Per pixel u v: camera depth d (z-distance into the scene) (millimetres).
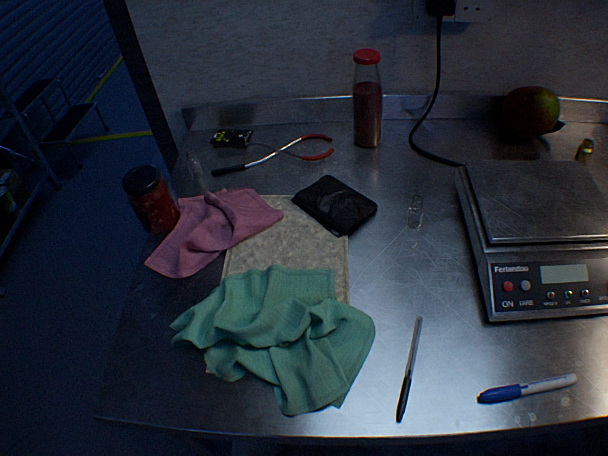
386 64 778
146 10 708
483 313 538
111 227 2015
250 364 503
